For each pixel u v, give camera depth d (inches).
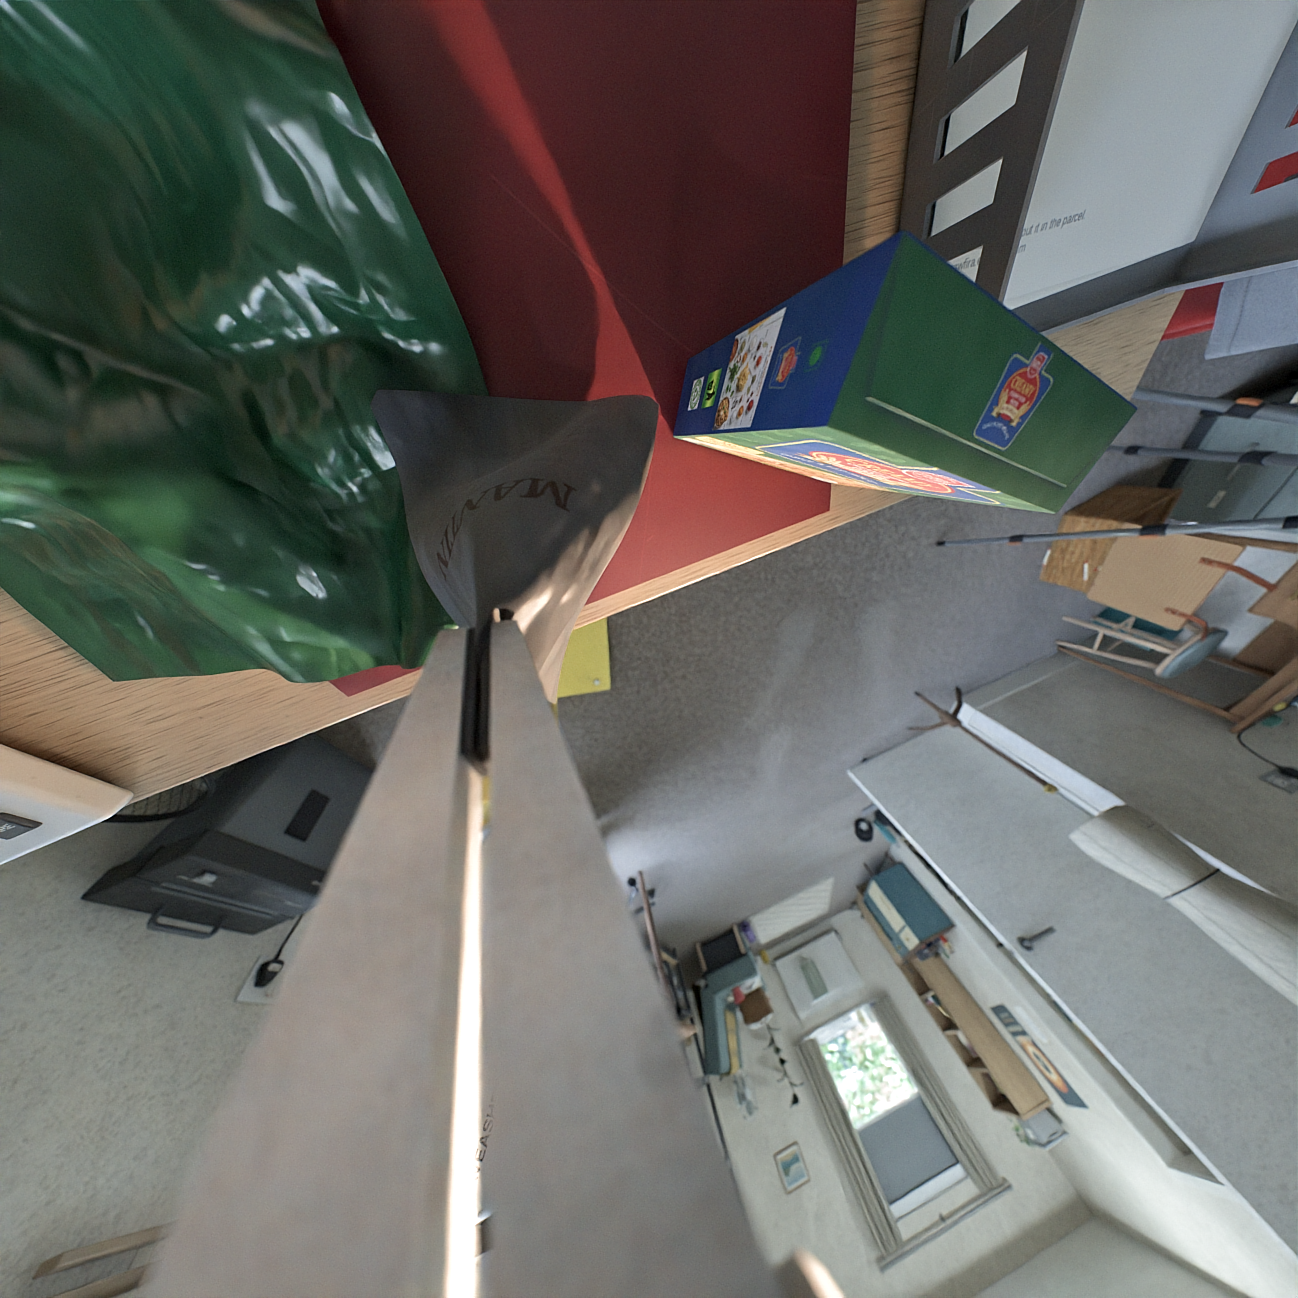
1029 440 4.18
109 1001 24.79
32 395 4.17
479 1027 12.71
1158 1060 45.85
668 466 7.75
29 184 3.83
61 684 6.61
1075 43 5.73
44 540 5.35
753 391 4.53
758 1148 144.75
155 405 4.70
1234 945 42.20
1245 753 62.07
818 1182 135.29
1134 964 52.32
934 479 4.73
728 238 5.98
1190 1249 85.47
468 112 4.54
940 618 63.90
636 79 4.80
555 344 6.05
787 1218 131.24
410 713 2.20
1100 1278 97.84
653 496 8.02
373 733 40.98
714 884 106.25
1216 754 63.09
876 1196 128.98
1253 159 7.55
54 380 4.27
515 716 2.25
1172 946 52.56
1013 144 4.87
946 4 4.98
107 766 7.68
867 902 161.81
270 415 5.29
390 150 4.52
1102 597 58.30
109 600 6.08
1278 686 58.87
